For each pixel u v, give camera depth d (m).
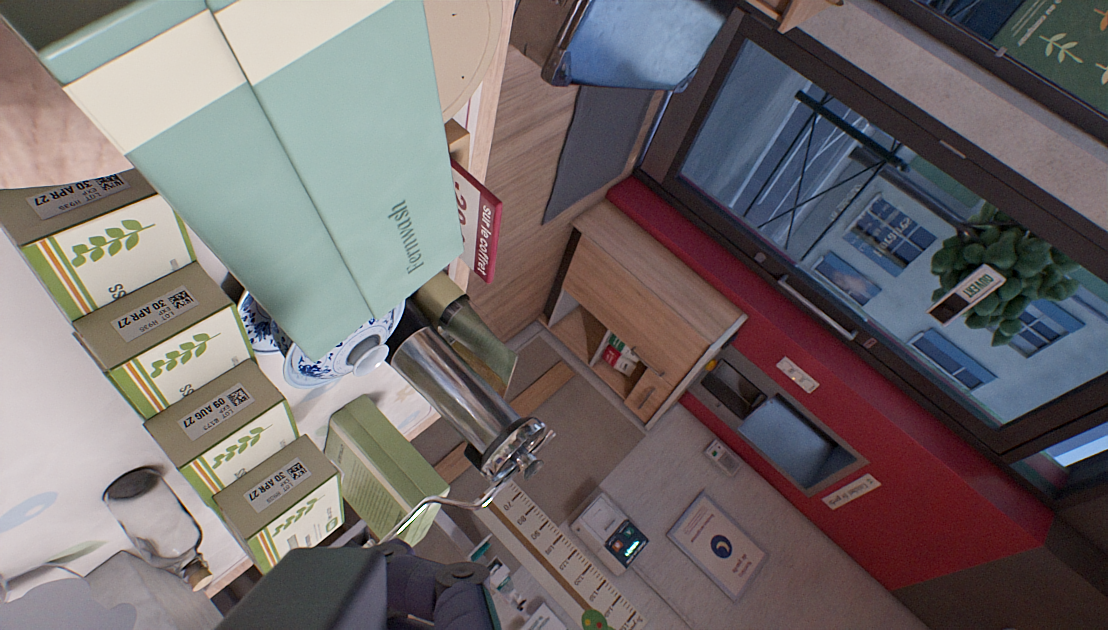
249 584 2.729
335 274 0.161
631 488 3.365
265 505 0.364
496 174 2.220
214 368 0.340
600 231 3.099
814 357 2.860
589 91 2.298
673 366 3.122
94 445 0.421
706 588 3.154
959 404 2.709
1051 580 2.625
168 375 0.316
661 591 3.097
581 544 3.140
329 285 0.163
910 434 2.734
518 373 3.605
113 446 0.437
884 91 2.243
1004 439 2.653
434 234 0.182
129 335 0.296
